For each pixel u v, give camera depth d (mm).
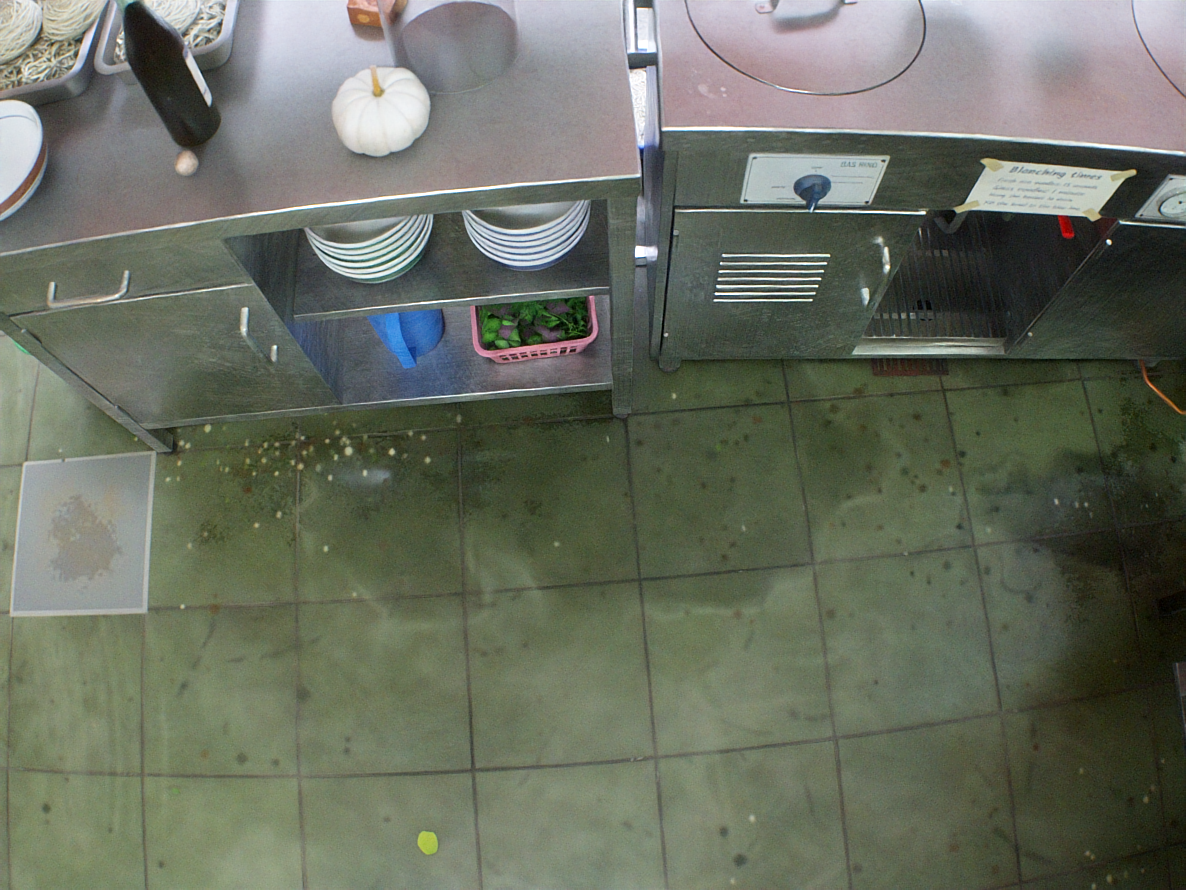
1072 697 1493
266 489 1649
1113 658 1513
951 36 1058
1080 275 1301
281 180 997
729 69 1038
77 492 1651
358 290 1297
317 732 1502
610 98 1024
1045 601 1553
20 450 1683
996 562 1580
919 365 1711
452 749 1492
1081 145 1005
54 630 1560
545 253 1210
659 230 1220
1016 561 1580
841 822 1438
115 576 1594
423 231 1226
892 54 1046
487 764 1484
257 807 1457
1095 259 1242
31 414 1711
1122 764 1448
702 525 1615
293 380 1415
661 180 1130
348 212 1000
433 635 1557
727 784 1466
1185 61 1054
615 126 1011
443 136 1011
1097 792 1434
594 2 1078
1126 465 1635
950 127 1008
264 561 1604
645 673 1531
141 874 1412
